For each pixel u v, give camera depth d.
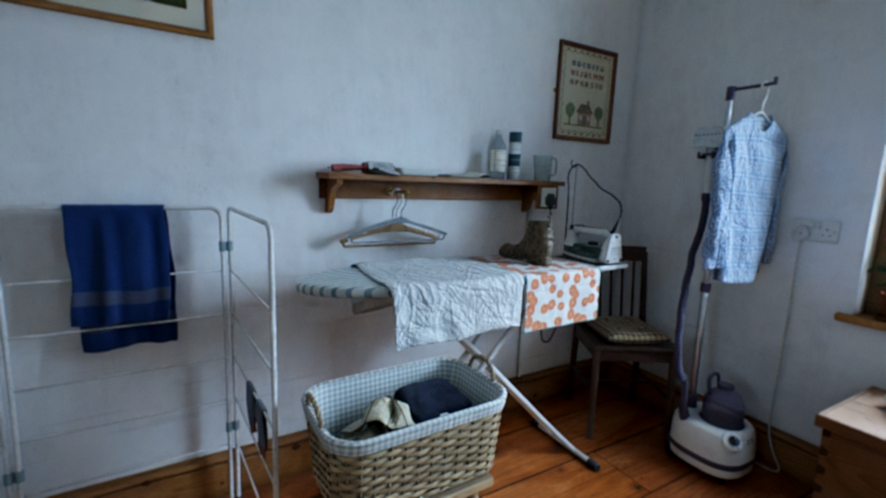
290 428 1.717
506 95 1.993
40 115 1.228
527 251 1.699
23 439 1.316
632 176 2.439
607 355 1.992
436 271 1.479
